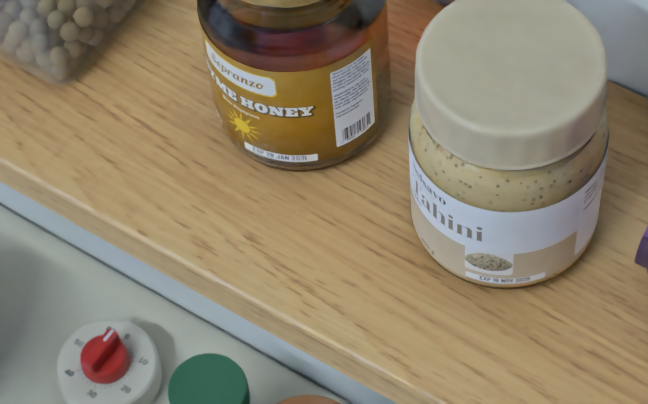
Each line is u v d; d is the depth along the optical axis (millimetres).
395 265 663
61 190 693
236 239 674
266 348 1167
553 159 585
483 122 573
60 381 1137
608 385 627
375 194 682
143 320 1190
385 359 639
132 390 1130
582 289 651
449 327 645
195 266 668
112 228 687
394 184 684
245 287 661
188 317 1189
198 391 1058
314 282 660
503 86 582
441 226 629
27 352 1181
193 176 693
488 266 635
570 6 600
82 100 719
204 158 698
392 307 652
